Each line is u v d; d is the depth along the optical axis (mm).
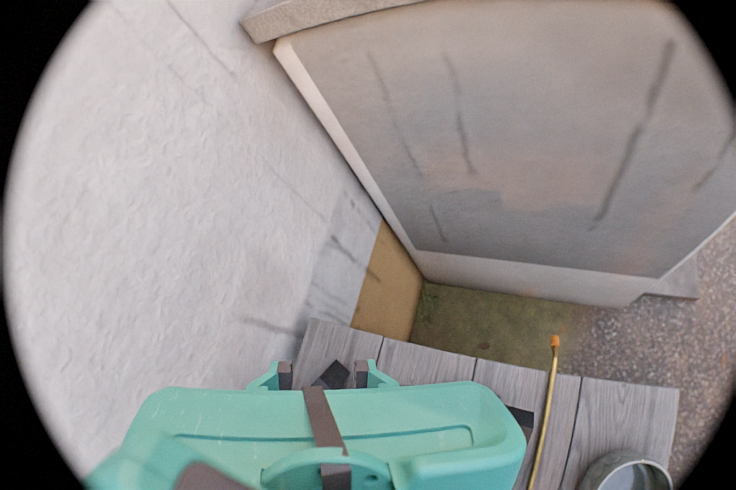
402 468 112
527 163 529
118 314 298
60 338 233
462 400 162
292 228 574
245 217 467
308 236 621
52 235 224
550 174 535
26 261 200
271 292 540
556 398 404
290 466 101
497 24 316
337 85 479
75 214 245
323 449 108
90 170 254
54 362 225
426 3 328
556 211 636
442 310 1377
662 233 571
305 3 334
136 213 310
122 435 292
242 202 458
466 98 437
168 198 346
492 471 109
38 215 208
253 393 155
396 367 506
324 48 414
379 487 110
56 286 231
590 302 1111
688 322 970
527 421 337
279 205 535
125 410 300
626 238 639
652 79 296
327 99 515
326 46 409
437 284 1436
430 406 157
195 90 354
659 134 363
